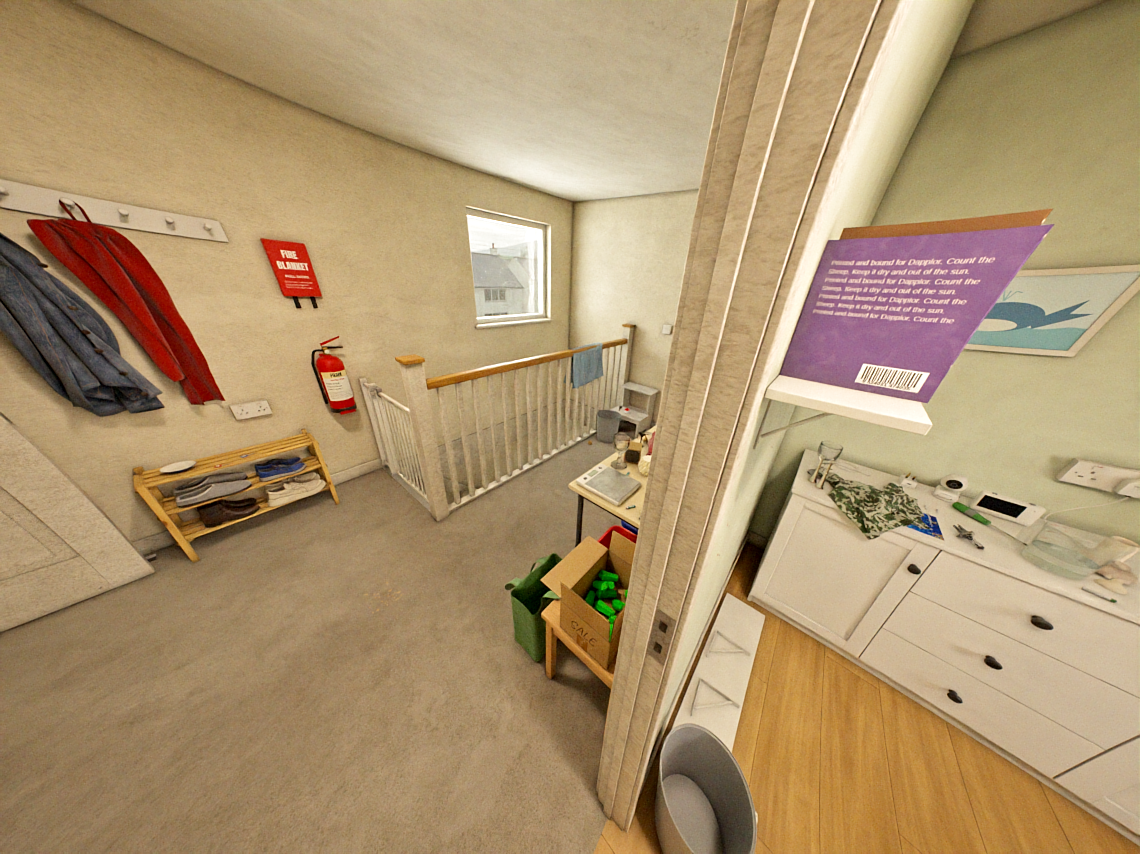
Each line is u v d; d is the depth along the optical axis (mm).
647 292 3232
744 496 949
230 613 1609
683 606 590
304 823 1068
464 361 3024
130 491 1794
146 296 1598
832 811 1151
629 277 3304
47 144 1425
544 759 1186
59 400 1582
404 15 1079
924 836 1143
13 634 1570
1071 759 1212
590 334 3856
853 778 1224
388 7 1060
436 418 2984
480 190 2648
